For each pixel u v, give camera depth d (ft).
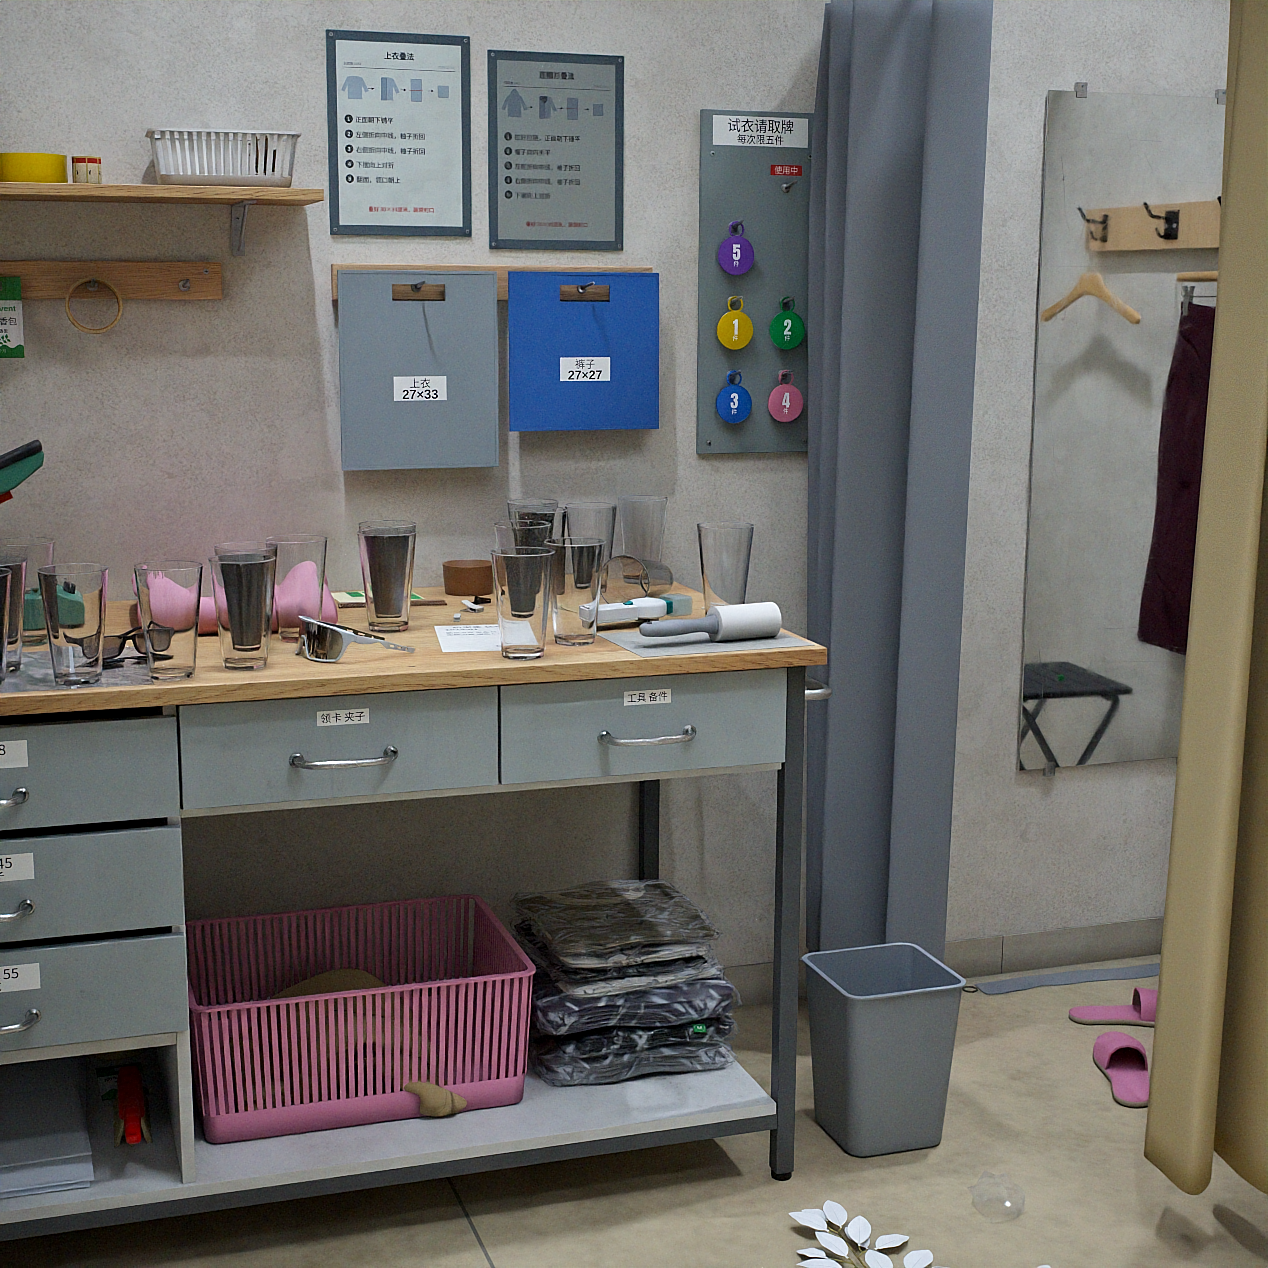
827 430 10.610
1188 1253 8.653
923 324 10.131
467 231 10.252
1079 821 12.238
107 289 9.668
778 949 9.146
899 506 10.493
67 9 9.433
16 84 9.418
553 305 10.377
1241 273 7.774
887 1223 8.924
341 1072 8.869
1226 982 8.670
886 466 10.426
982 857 12.047
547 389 10.443
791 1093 9.275
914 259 10.244
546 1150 8.897
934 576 10.398
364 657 8.501
